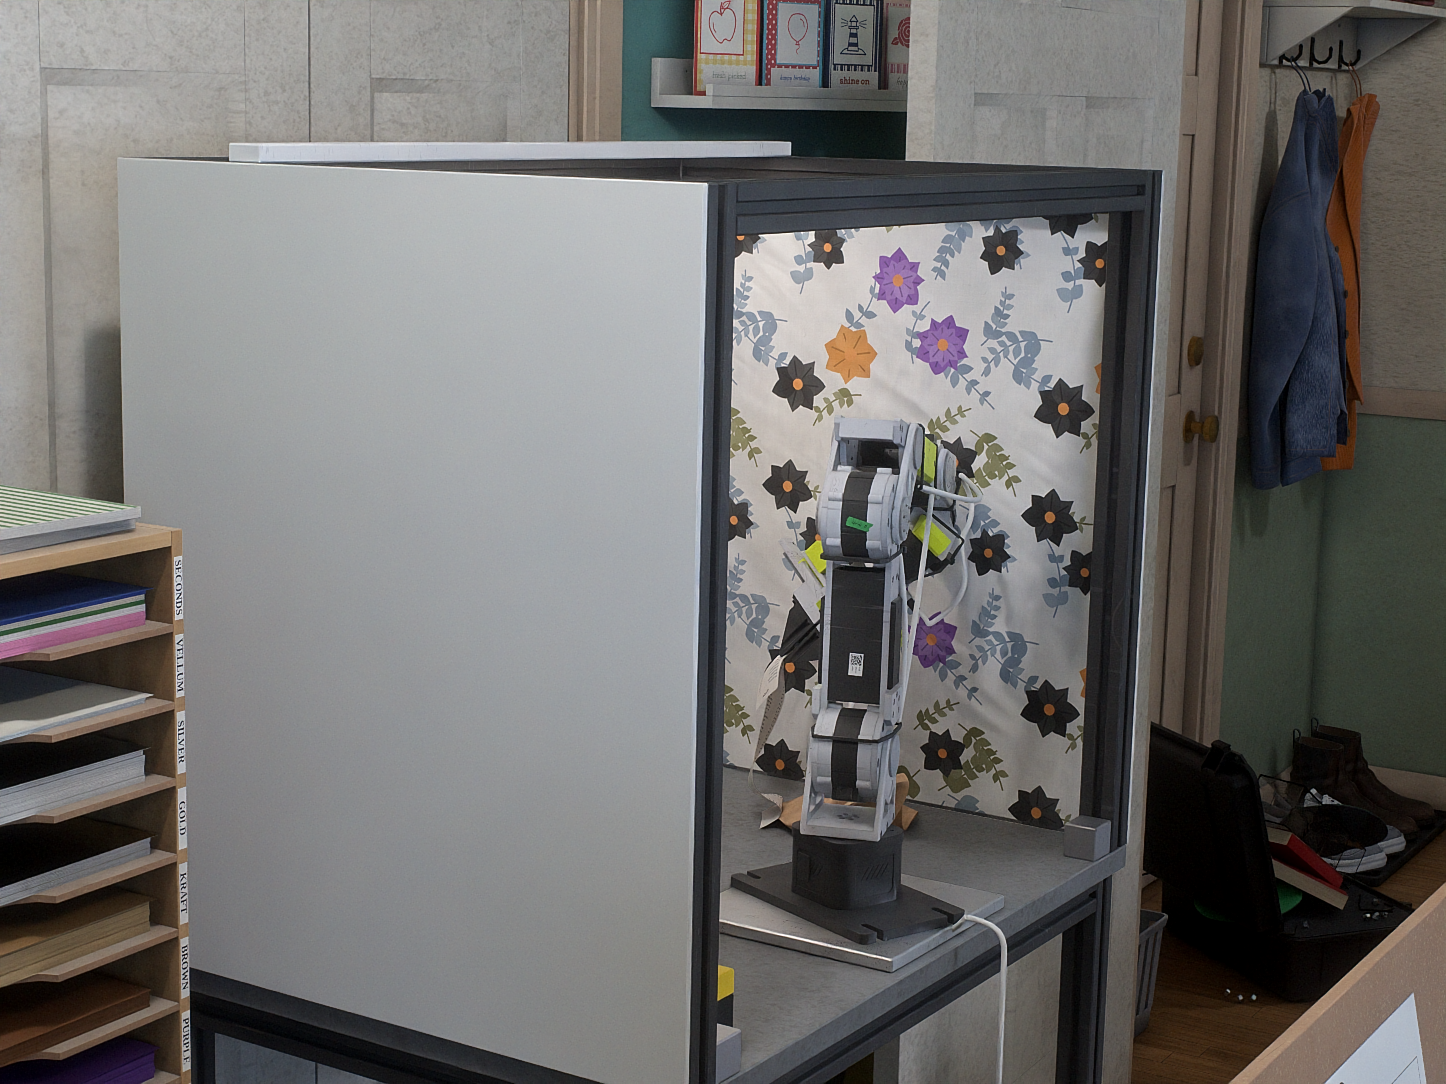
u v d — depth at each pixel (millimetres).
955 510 2669
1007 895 2451
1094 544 2559
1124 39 3298
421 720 2011
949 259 2649
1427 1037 1277
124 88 2313
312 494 2042
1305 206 4895
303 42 2506
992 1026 3265
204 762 2153
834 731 2331
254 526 2083
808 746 2353
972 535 2680
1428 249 5374
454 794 2003
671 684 1871
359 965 2086
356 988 2092
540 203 1876
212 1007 2225
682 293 1817
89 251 2291
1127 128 3354
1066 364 2592
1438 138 5330
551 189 1869
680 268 1815
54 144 2247
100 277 2306
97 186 2290
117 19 2286
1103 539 2553
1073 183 2329
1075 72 3159
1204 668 5013
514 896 1983
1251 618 5236
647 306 1836
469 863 2004
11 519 1826
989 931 2360
